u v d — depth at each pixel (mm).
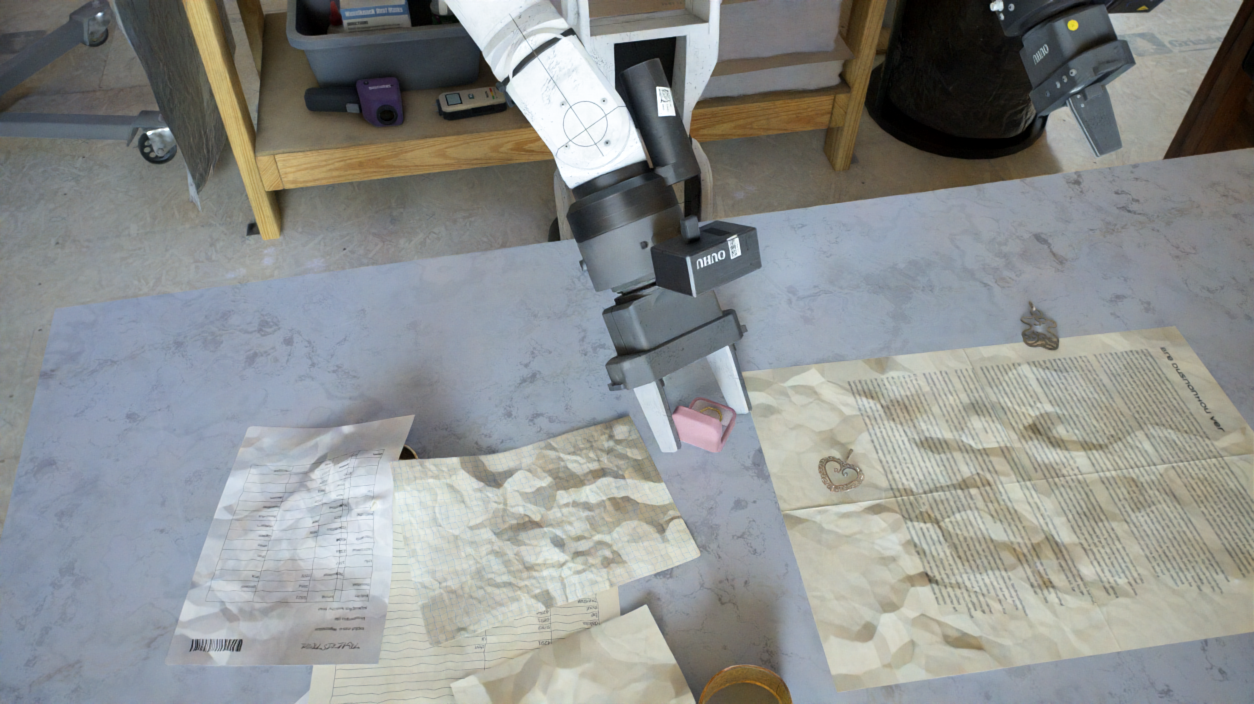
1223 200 1050
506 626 703
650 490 785
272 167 2045
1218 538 763
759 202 2294
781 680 654
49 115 2314
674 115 762
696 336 778
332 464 779
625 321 762
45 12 2835
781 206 2285
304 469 790
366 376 863
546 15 726
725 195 2309
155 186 2300
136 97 2548
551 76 718
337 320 909
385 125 2072
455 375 865
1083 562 747
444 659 685
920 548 753
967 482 795
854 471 801
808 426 832
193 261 2127
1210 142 2250
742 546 752
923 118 2382
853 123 2279
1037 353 893
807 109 2222
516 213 2253
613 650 691
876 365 881
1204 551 755
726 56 2079
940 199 1044
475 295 934
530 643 694
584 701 665
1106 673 687
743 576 734
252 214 2237
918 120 2399
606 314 783
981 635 705
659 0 1953
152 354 877
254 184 2066
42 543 745
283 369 867
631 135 744
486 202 2279
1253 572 743
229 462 798
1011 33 926
